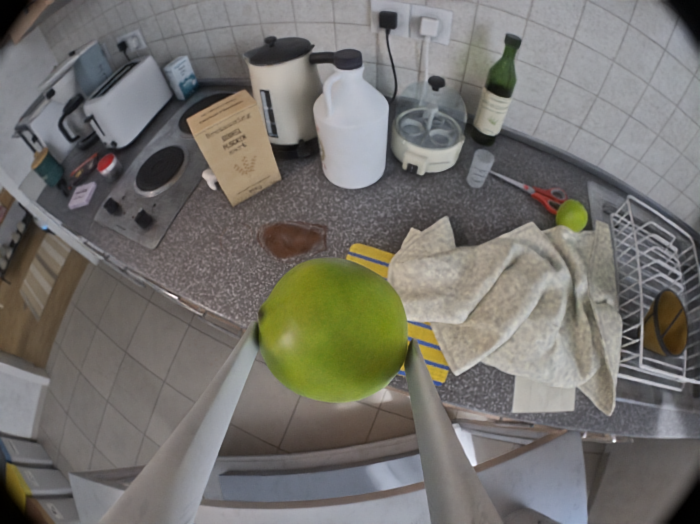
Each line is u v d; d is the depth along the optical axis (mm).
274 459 984
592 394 358
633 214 515
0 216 1336
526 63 451
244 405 1207
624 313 419
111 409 1163
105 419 1132
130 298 1456
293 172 587
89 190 608
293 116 524
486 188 552
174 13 554
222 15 557
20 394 925
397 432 1137
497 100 489
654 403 321
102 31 608
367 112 417
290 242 516
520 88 509
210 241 526
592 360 358
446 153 520
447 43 486
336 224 527
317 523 359
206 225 542
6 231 1567
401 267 456
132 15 553
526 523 280
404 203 541
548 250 460
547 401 372
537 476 362
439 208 534
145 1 505
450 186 556
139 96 638
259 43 629
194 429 73
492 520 51
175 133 682
